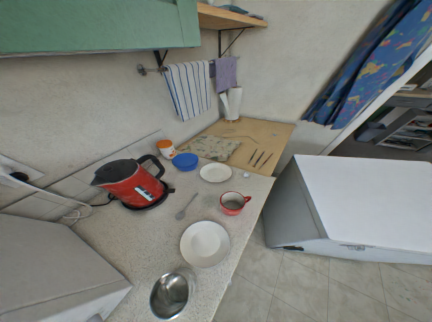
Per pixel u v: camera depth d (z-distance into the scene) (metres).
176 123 0.765
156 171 0.658
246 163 0.717
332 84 0.711
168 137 0.764
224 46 0.804
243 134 0.955
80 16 0.147
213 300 0.314
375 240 0.445
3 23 0.116
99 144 0.488
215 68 0.748
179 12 0.230
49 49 0.141
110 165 0.396
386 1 0.520
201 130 1.021
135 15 0.185
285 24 0.676
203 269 0.359
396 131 1.854
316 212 0.535
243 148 0.824
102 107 0.446
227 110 0.994
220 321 0.807
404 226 0.474
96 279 0.277
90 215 0.491
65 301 0.198
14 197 0.373
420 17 0.464
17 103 0.309
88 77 0.386
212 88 0.895
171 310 0.259
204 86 0.674
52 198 0.439
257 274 0.967
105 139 0.497
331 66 0.720
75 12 0.144
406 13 0.488
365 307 0.828
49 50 0.141
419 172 0.662
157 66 0.533
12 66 0.284
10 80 0.289
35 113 0.337
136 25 0.190
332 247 0.609
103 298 0.246
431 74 1.616
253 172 0.664
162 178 0.620
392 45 0.526
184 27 0.249
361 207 0.534
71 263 0.283
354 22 0.586
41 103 0.338
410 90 1.587
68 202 0.483
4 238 0.250
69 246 0.340
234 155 0.774
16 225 0.306
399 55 0.548
